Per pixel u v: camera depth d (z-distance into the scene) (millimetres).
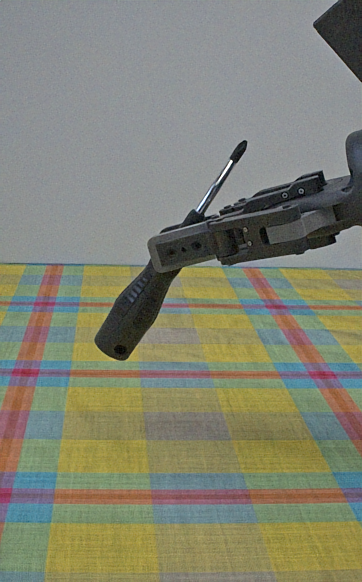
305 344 852
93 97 1124
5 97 1118
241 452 606
